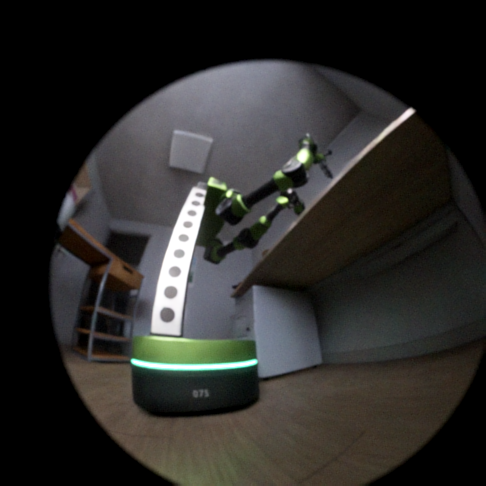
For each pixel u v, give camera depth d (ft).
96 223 3.920
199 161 4.392
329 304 3.969
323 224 1.999
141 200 5.316
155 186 4.937
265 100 2.700
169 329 1.466
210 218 2.738
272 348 2.915
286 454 0.554
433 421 0.347
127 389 1.227
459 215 1.227
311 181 5.263
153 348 1.037
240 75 1.753
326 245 2.486
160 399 0.864
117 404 0.750
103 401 0.661
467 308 1.138
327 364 3.489
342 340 3.393
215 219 2.786
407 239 2.067
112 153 2.593
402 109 1.159
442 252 1.615
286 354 3.015
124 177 3.849
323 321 4.060
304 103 2.792
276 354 2.901
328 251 2.667
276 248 2.475
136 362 0.965
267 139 4.121
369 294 2.968
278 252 2.589
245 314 3.505
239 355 1.454
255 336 2.856
